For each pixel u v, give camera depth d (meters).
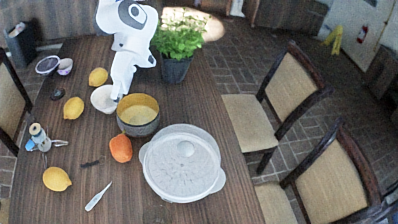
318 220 0.699
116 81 0.558
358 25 3.118
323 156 0.752
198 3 3.924
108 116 0.769
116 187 0.587
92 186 0.571
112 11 0.530
